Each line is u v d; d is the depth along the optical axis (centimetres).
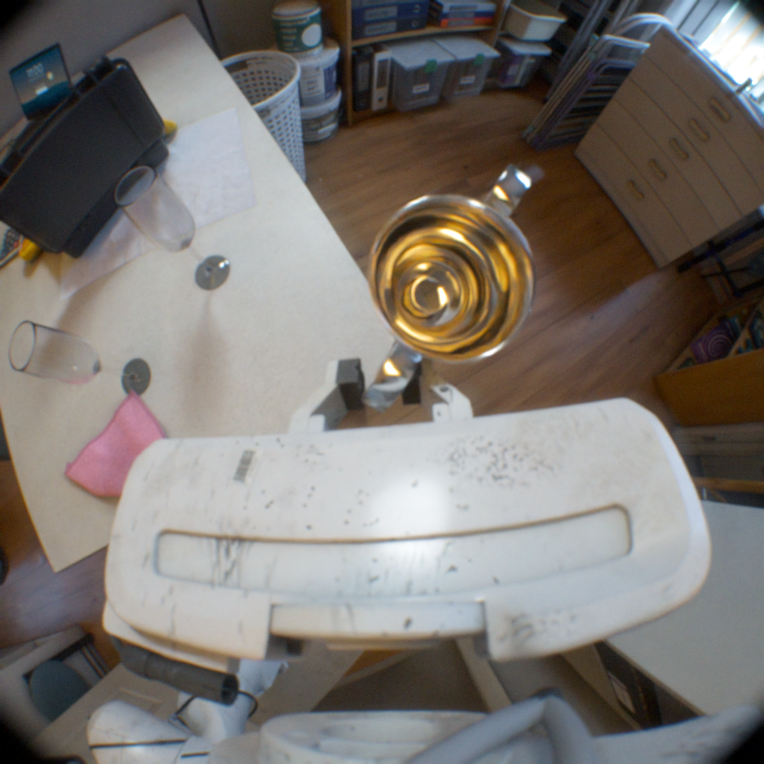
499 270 13.9
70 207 33.9
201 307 44.6
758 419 75.0
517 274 12.8
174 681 6.2
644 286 132.6
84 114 26.0
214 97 52.0
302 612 6.1
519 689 58.1
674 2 51.8
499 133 142.0
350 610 5.9
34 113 47.7
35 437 39.4
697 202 93.3
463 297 19.6
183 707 27.5
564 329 125.8
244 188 48.1
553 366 123.0
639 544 6.7
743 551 23.0
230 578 7.9
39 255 44.6
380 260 12.6
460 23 96.2
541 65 130.1
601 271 131.8
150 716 21.6
